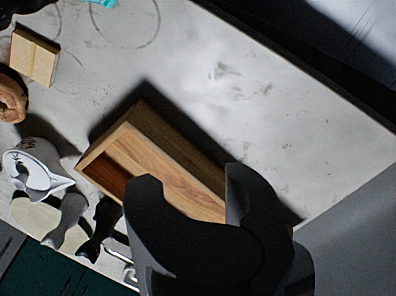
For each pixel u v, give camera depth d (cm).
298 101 39.7
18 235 179.7
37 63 44.2
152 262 16.7
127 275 82.3
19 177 51.8
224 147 47.4
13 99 47.9
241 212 22.3
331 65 113.2
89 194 63.9
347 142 41.6
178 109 45.1
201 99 43.1
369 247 87.3
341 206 91.9
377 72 41.9
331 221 96.4
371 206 88.0
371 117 38.5
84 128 52.2
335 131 41.1
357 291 84.9
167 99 44.5
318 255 101.2
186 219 18.6
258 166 48.1
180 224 18.3
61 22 40.6
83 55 43.2
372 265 84.5
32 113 53.1
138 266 19.8
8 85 47.2
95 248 57.4
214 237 17.3
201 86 41.9
